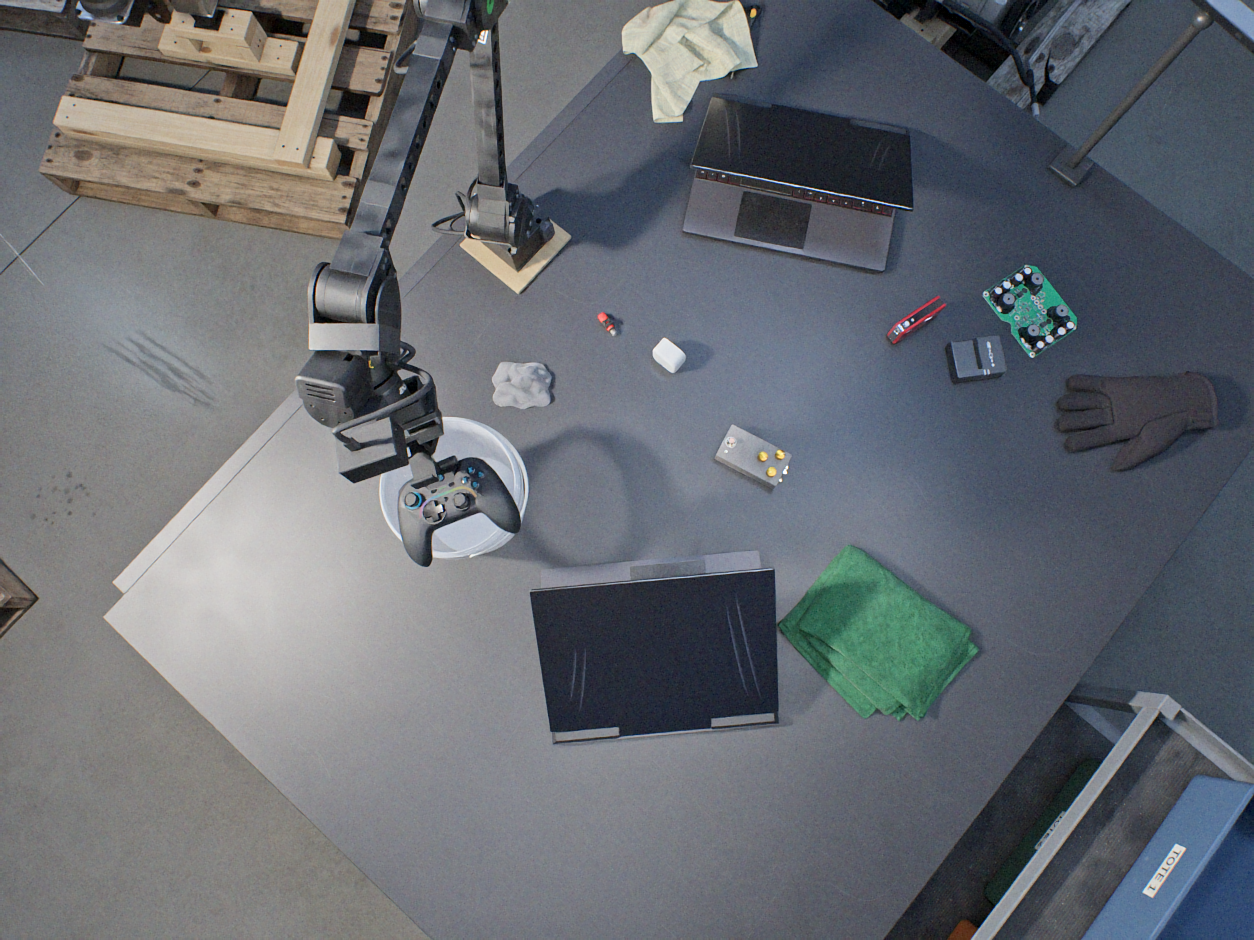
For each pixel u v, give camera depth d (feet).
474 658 4.551
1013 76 7.869
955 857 5.494
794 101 5.106
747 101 5.021
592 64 8.439
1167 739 4.540
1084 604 4.558
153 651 4.579
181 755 7.317
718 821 4.388
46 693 7.424
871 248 4.870
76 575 7.605
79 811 7.244
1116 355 4.800
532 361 4.839
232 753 7.315
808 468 4.709
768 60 5.157
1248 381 4.764
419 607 4.602
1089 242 4.923
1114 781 4.507
